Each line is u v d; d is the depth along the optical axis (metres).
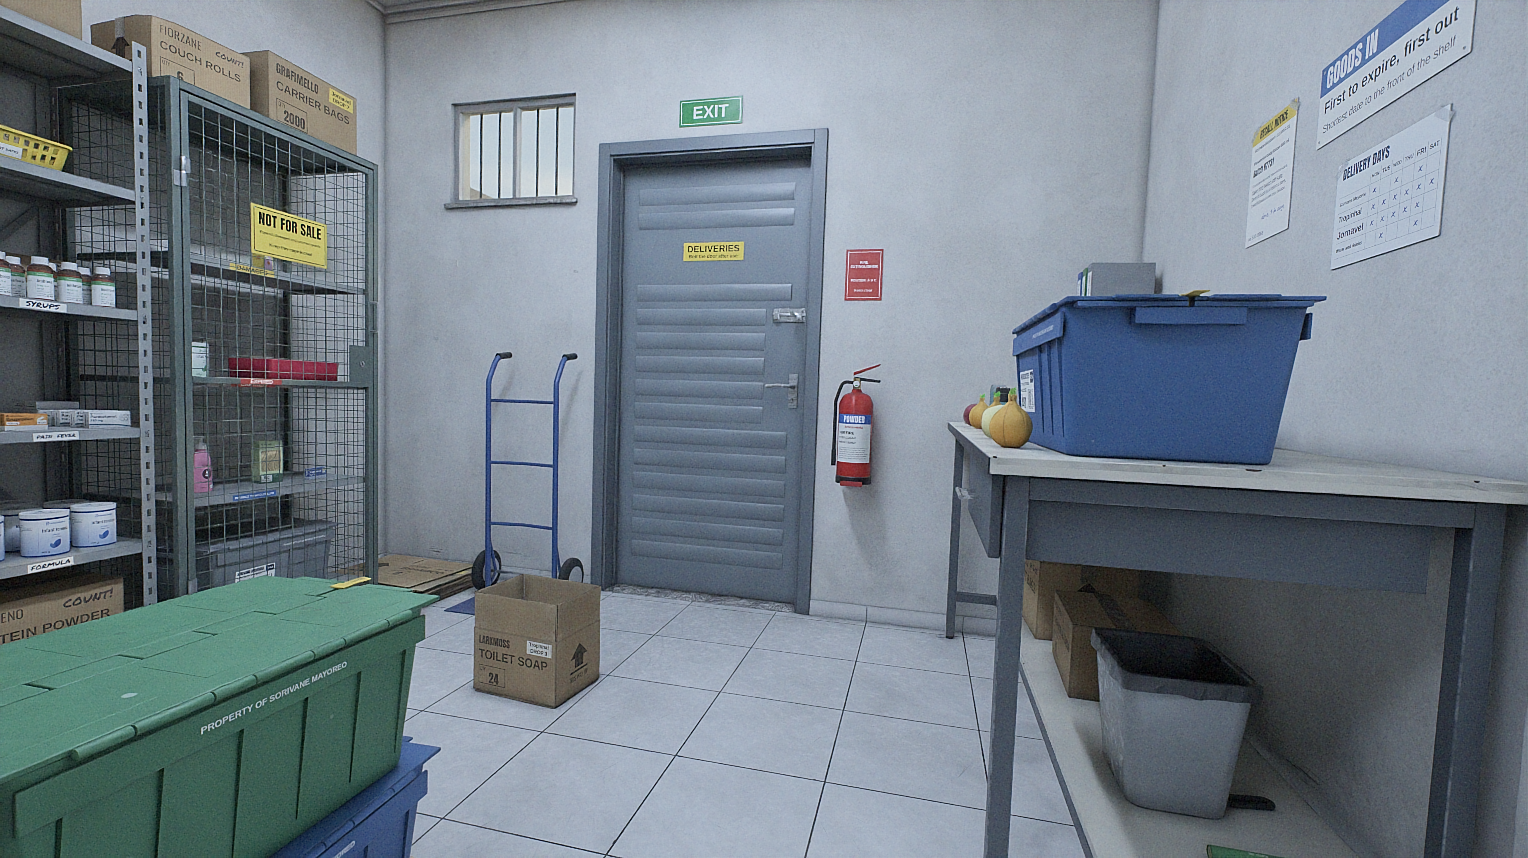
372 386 2.822
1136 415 1.049
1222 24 1.959
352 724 0.910
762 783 1.681
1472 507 0.908
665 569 3.290
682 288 3.191
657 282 3.227
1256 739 1.575
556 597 2.297
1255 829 1.223
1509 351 0.943
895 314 2.844
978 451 1.220
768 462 3.127
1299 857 1.150
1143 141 2.579
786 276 3.068
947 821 1.554
